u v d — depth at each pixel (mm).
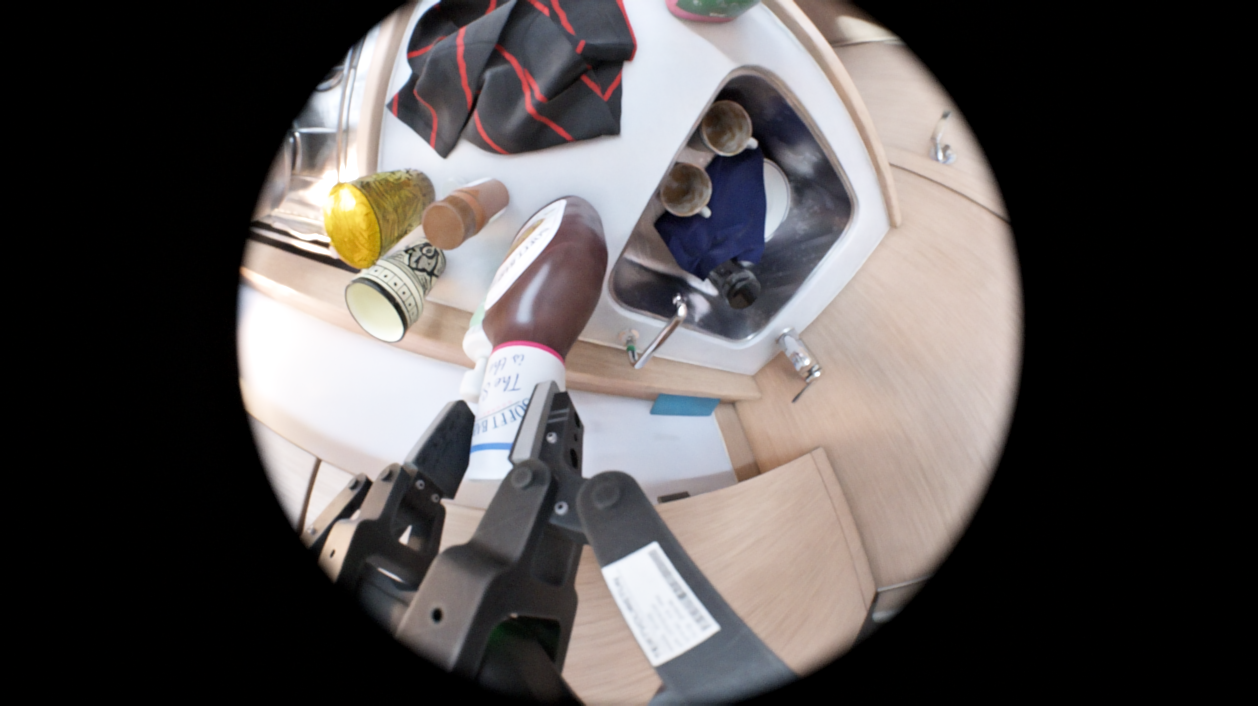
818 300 381
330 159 93
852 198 237
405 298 145
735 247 410
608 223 235
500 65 90
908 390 205
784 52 99
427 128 116
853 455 262
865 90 225
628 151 183
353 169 124
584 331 343
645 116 160
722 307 520
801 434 378
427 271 182
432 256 191
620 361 362
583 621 64
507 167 172
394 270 135
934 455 125
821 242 329
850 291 348
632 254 446
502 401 74
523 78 106
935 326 175
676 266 483
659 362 406
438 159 144
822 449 317
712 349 429
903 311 237
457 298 262
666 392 380
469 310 277
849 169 193
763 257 454
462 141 141
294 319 132
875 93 201
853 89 100
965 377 110
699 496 168
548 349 101
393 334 158
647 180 207
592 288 128
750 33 90
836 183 234
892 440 205
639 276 428
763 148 300
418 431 208
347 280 178
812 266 345
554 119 143
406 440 190
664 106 154
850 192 229
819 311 407
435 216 109
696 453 409
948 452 104
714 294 545
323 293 141
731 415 538
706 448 430
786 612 80
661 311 378
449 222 114
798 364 246
